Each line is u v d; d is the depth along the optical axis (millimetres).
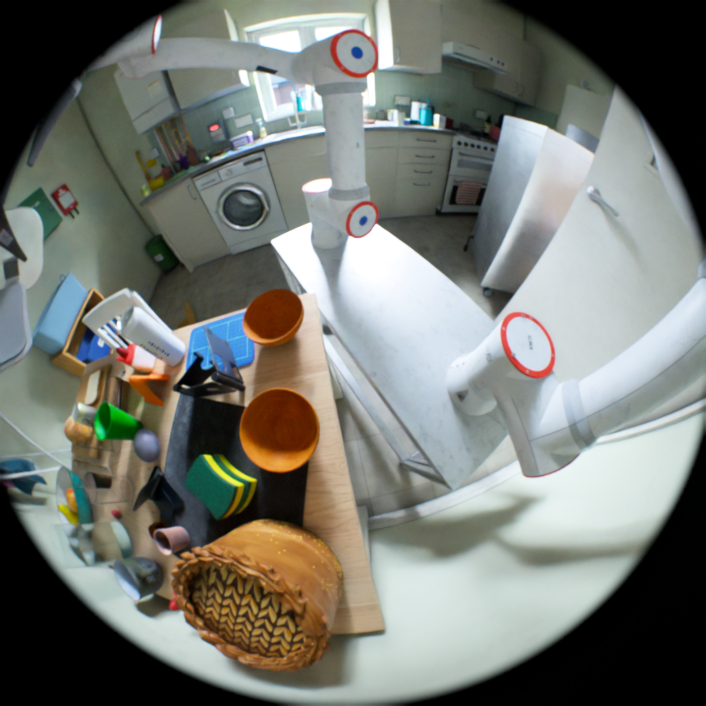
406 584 250
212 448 299
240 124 1107
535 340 247
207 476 228
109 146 650
